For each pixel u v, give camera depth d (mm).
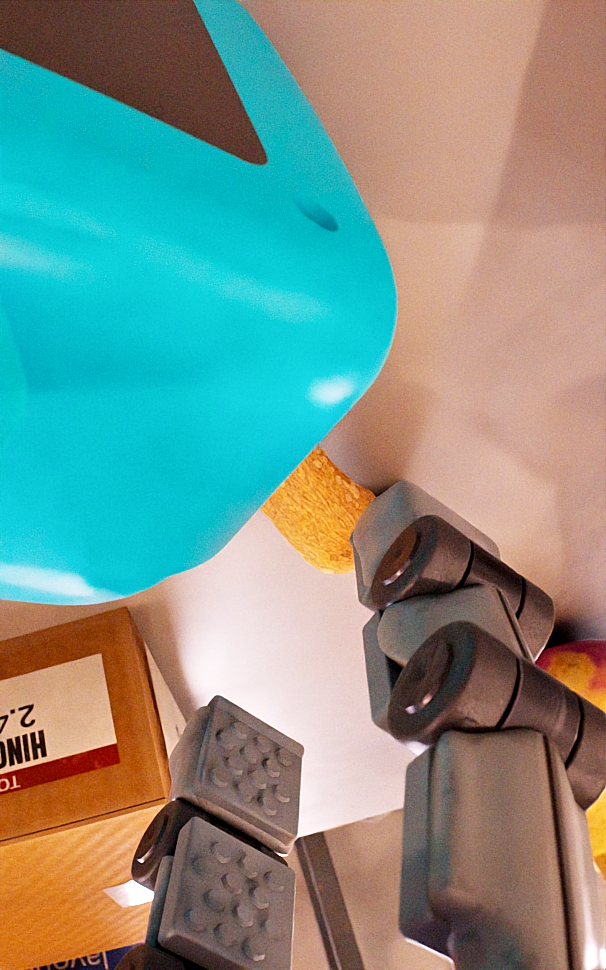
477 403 221
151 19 89
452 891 65
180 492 78
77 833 213
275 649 285
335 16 139
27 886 233
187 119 76
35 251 57
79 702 229
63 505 74
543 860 68
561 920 64
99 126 65
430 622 98
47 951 288
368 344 78
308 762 361
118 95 71
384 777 398
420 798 75
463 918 65
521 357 212
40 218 57
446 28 145
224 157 75
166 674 279
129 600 244
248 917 111
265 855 124
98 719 225
